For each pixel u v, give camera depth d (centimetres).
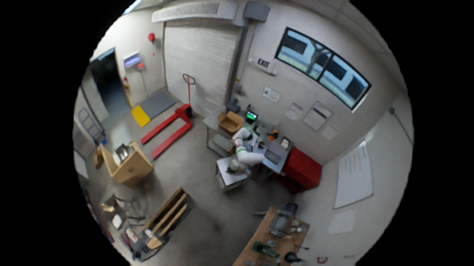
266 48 141.1
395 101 60.8
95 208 78.0
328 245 71.9
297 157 205.1
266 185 250.8
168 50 228.7
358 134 133.3
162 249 114.7
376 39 29.0
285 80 159.2
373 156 89.3
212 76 218.2
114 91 290.2
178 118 298.7
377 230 28.7
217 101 255.0
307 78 139.3
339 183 133.1
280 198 238.1
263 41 135.6
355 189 94.7
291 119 194.6
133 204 145.2
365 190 77.1
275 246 107.0
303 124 187.0
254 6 87.8
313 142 195.5
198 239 152.7
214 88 236.9
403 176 29.0
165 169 214.4
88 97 117.0
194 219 174.9
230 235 172.0
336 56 98.7
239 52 163.9
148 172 194.8
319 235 98.1
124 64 161.6
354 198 87.6
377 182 64.9
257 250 99.5
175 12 104.6
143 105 287.0
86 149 120.6
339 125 148.7
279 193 245.0
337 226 83.6
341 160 159.3
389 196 38.3
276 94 181.7
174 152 242.3
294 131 205.5
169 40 204.7
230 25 135.3
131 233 70.7
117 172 113.9
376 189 61.5
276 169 177.9
